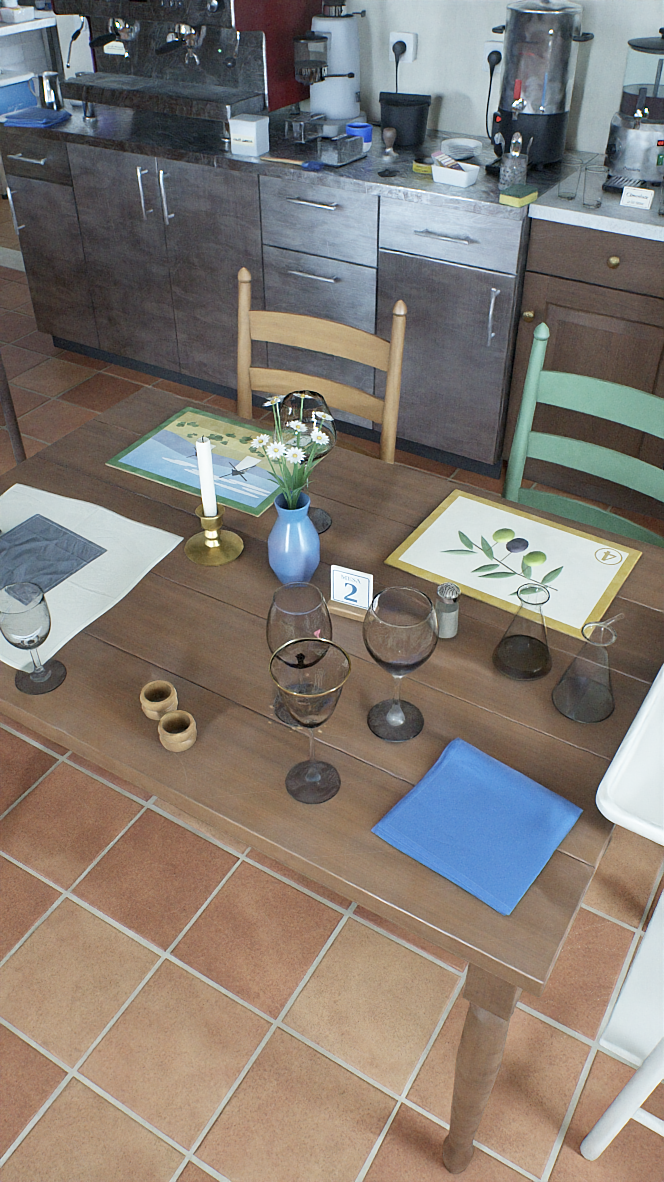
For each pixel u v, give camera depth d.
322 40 2.739
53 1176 1.450
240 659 1.300
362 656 1.305
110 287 3.372
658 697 1.198
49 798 2.031
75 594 1.410
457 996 1.686
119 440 1.768
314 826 1.081
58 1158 1.471
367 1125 1.512
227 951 1.753
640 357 2.536
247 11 2.693
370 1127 1.509
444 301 2.698
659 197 2.483
